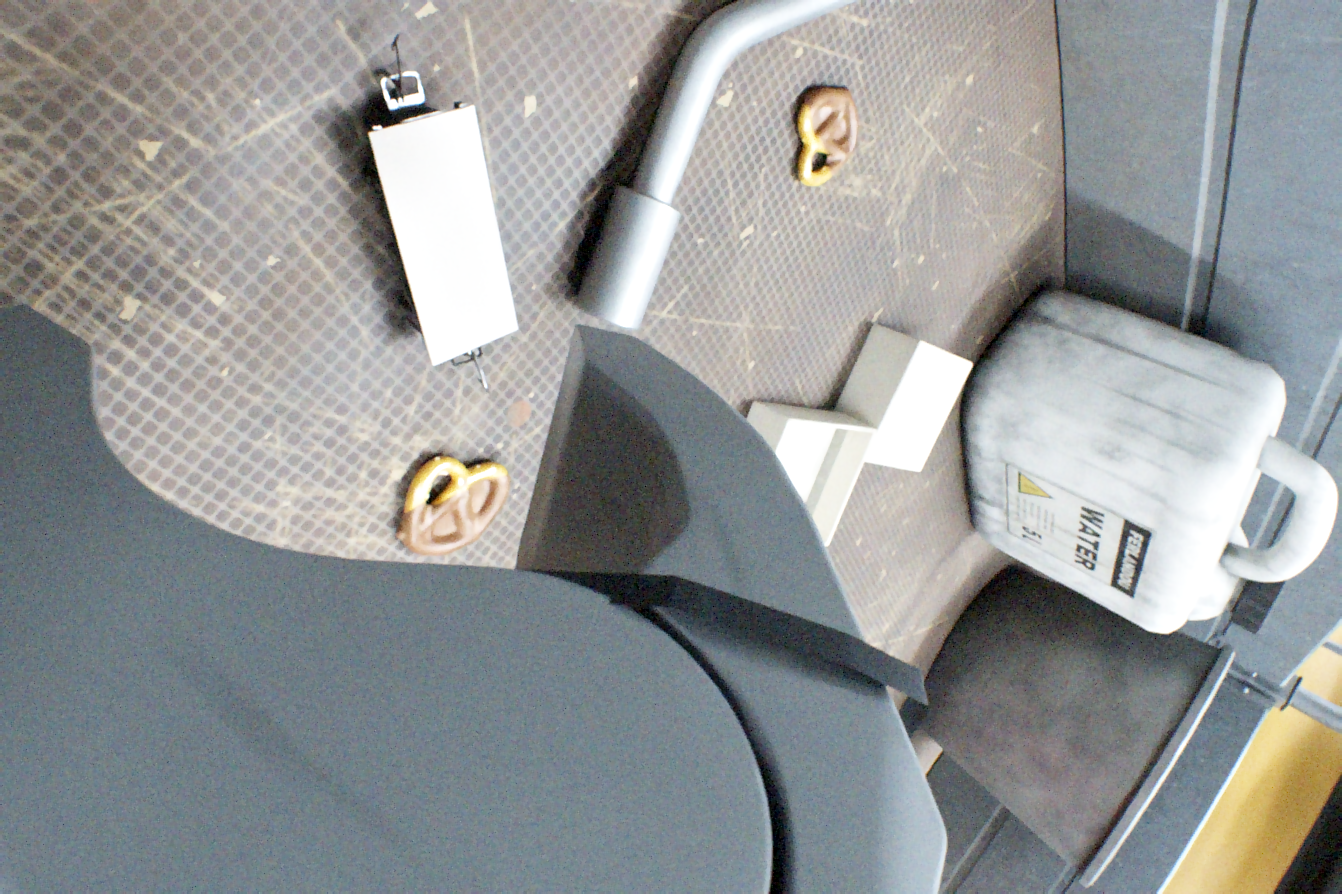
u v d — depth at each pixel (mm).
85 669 52
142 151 176
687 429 105
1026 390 544
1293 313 494
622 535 113
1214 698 971
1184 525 495
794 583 83
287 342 223
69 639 53
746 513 91
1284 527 679
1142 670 734
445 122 212
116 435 199
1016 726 770
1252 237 473
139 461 207
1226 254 500
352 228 222
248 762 51
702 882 54
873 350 448
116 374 193
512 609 69
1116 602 639
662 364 132
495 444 292
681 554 82
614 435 116
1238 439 471
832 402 457
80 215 172
